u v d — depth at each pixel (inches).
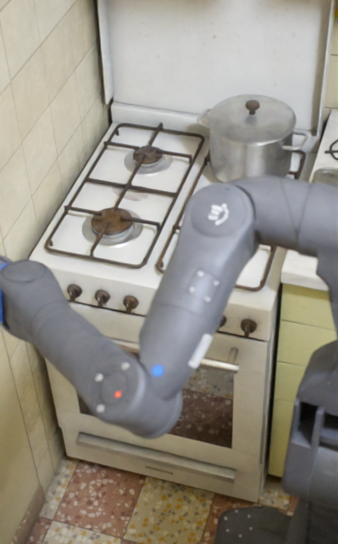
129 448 90.16
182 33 82.74
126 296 74.90
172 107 88.50
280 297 76.08
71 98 81.47
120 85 88.61
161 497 94.59
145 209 80.73
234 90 85.11
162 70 86.02
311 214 44.42
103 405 43.01
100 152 86.04
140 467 93.58
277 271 74.36
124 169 85.23
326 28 78.21
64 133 81.42
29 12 69.71
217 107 80.24
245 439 83.84
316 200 44.59
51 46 74.97
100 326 78.61
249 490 90.40
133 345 75.54
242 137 76.70
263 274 74.13
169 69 85.72
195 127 88.44
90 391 43.92
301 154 86.35
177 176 84.23
